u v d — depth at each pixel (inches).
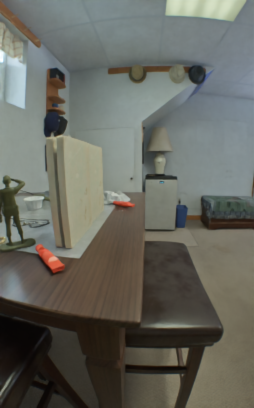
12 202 11.95
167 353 31.82
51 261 10.13
